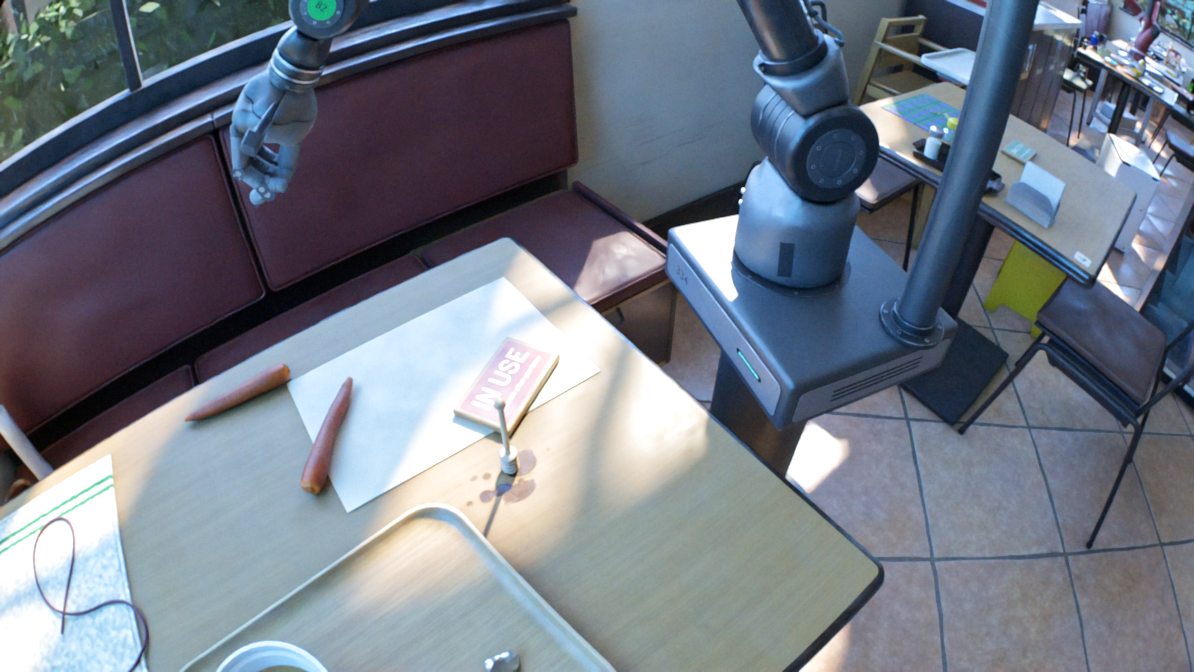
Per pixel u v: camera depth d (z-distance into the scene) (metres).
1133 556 1.286
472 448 0.696
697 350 1.844
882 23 1.984
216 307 1.126
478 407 0.722
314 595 0.542
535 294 0.888
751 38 1.866
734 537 0.626
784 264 0.754
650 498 0.659
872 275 0.810
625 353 0.811
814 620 0.557
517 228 1.492
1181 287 1.857
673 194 2.078
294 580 0.557
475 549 0.598
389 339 0.813
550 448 0.701
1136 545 1.311
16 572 0.469
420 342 0.811
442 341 0.814
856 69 2.359
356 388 0.749
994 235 2.407
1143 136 3.901
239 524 0.595
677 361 1.810
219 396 0.700
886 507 1.463
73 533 0.532
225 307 1.143
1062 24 2.322
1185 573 1.211
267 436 0.687
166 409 0.702
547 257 1.411
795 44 0.587
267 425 0.699
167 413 0.697
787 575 0.594
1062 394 1.743
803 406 0.694
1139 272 2.325
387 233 1.340
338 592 0.551
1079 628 1.161
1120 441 1.591
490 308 0.863
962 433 1.622
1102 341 1.241
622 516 0.642
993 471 1.533
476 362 0.789
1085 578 1.262
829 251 0.740
